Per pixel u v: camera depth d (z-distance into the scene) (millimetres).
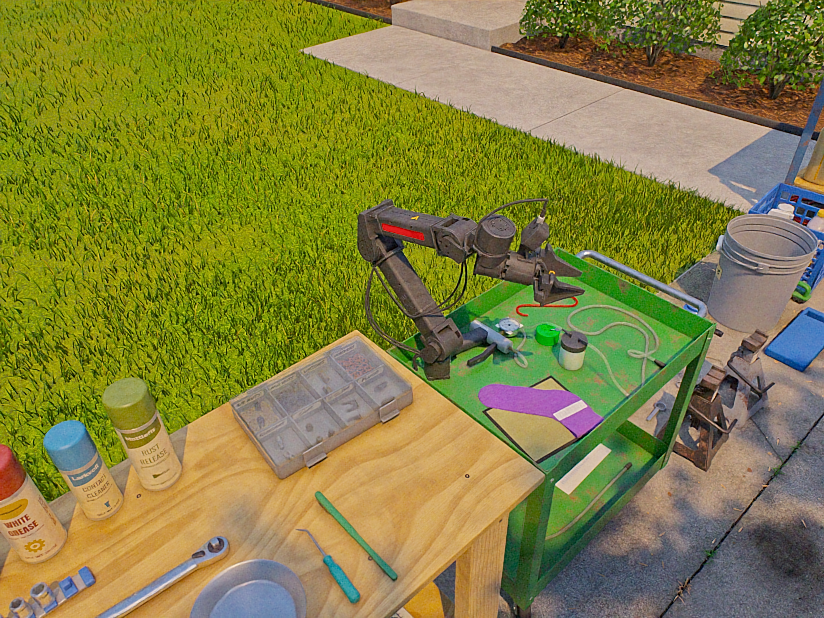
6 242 3131
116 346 2476
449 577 1687
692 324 1512
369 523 946
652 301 1572
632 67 4864
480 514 952
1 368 2374
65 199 3391
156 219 3202
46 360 2426
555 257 1186
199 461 1047
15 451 2067
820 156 2826
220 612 832
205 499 988
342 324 2485
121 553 919
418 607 1426
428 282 2749
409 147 3813
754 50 4406
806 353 2275
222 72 5049
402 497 980
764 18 3903
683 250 2879
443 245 1175
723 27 4736
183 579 885
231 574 853
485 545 1040
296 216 3254
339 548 915
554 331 1525
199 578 885
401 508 964
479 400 1394
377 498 980
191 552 917
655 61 4791
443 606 1426
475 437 1069
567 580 1670
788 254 2410
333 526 943
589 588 1652
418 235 1235
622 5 4377
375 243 1337
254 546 922
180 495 995
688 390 1572
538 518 1242
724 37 4762
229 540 931
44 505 890
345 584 858
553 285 1134
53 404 2247
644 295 1583
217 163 3676
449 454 1042
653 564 1698
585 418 1330
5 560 917
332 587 869
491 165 3587
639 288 1585
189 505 980
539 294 1092
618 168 3533
